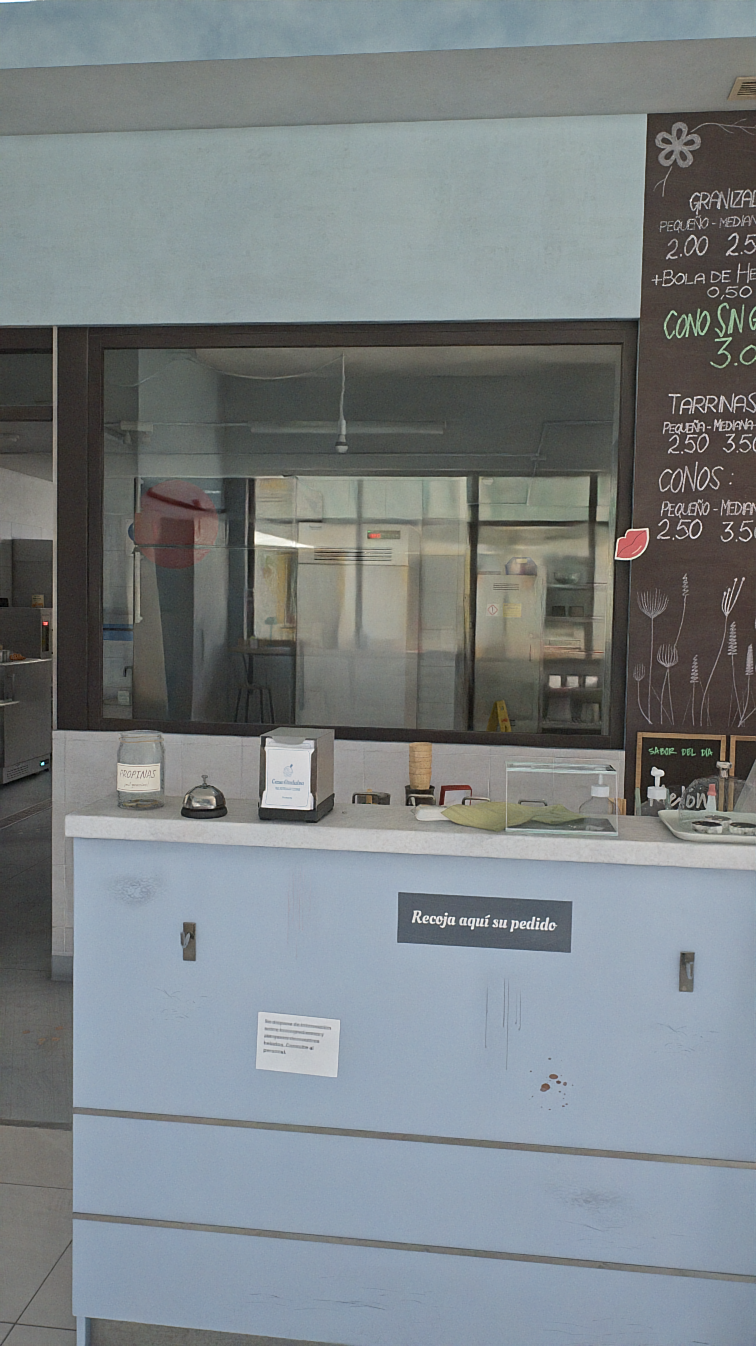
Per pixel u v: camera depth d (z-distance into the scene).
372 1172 1.790
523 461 7.922
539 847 1.694
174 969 1.812
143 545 4.941
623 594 3.535
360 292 3.549
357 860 1.762
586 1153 1.740
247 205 3.579
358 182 3.529
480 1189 1.769
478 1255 1.772
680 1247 1.733
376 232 3.531
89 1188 1.855
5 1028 3.376
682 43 2.980
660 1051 1.719
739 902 1.690
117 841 1.811
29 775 8.203
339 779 3.650
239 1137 1.815
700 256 3.410
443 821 1.801
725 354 3.418
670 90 3.251
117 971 1.825
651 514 3.475
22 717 7.783
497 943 1.741
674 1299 1.739
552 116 3.438
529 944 1.734
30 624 8.346
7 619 8.367
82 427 3.724
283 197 3.562
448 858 1.743
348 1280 1.806
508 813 1.828
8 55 3.199
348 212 3.539
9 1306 2.052
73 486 3.740
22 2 3.185
